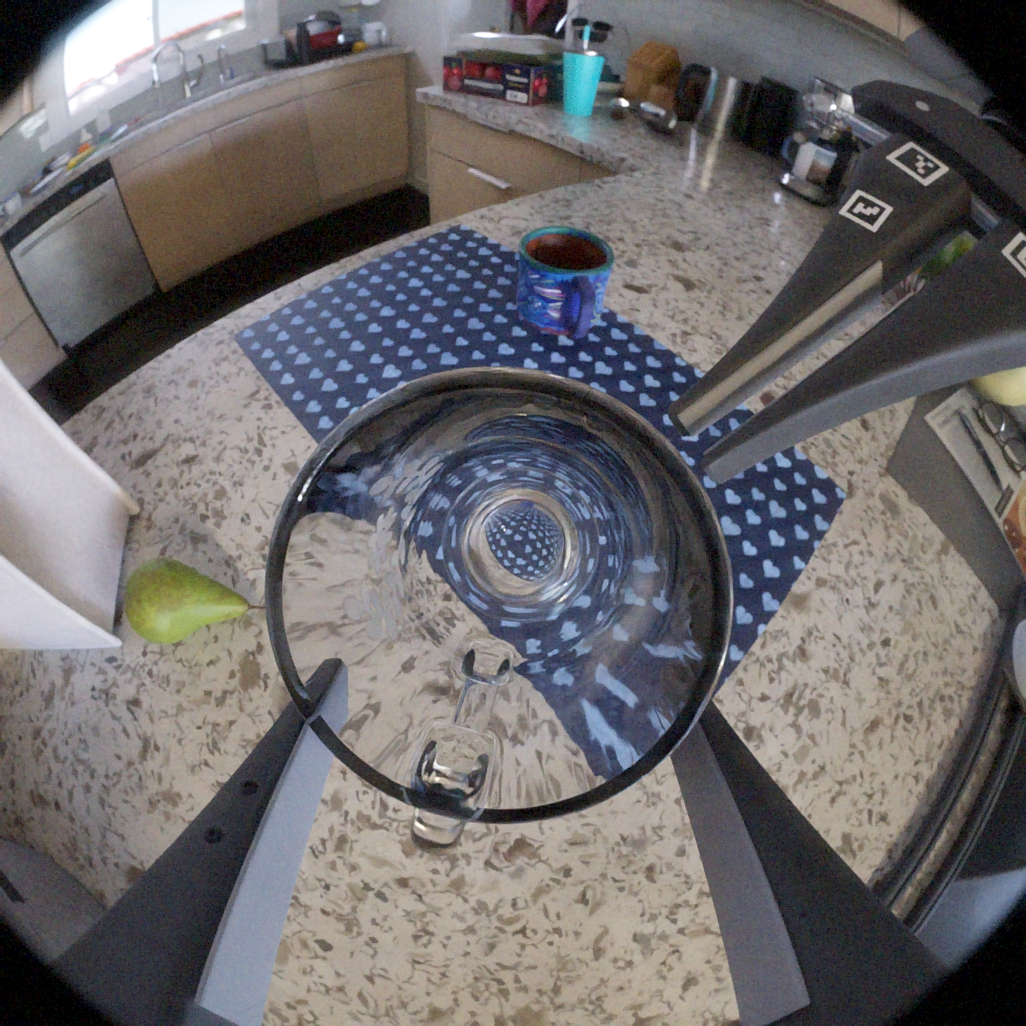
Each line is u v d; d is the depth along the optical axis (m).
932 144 0.083
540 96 0.938
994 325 0.075
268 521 0.367
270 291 1.939
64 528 0.265
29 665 0.283
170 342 1.781
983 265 0.076
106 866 0.215
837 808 0.267
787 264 0.612
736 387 0.128
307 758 0.081
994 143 0.058
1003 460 0.447
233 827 0.058
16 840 0.193
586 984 0.212
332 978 0.205
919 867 0.211
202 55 1.383
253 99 1.478
